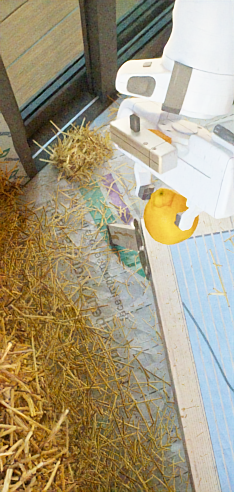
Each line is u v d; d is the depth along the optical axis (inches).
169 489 51.67
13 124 49.48
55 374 54.49
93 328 54.97
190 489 51.84
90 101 62.79
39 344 55.11
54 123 62.08
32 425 26.86
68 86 60.37
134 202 59.35
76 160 59.46
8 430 24.45
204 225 38.24
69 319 55.49
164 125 26.23
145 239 38.00
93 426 53.11
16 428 24.62
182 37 23.19
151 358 55.20
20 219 58.77
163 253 37.73
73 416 53.51
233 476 33.87
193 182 25.61
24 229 58.62
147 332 55.89
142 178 29.07
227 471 33.95
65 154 58.67
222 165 24.08
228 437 34.49
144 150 24.41
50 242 58.39
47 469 27.02
